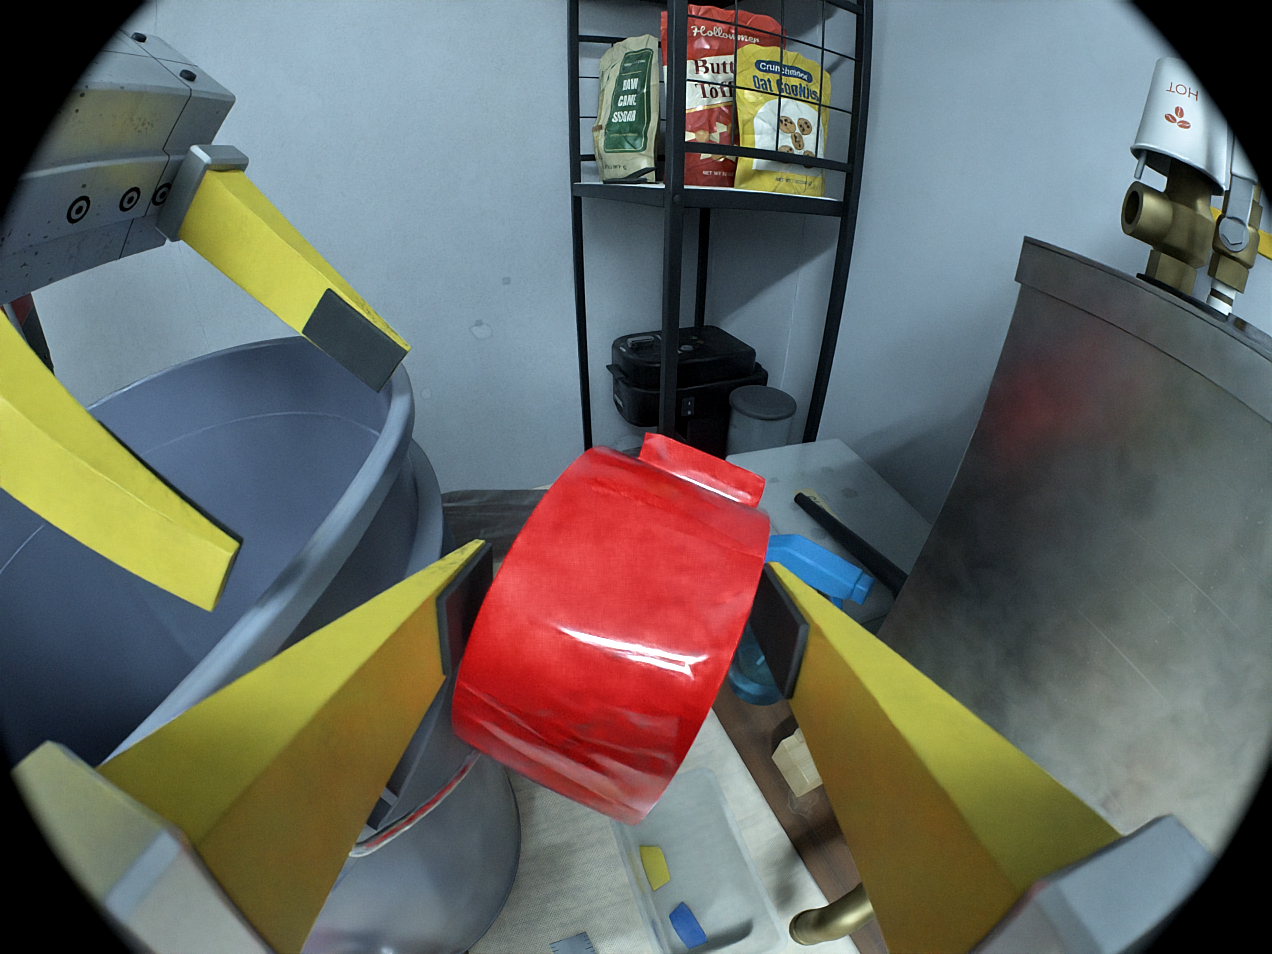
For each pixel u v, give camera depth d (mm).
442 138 627
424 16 486
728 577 98
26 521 130
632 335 812
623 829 319
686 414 768
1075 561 134
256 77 428
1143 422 101
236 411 234
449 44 533
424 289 765
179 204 89
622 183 535
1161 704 96
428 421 910
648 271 911
